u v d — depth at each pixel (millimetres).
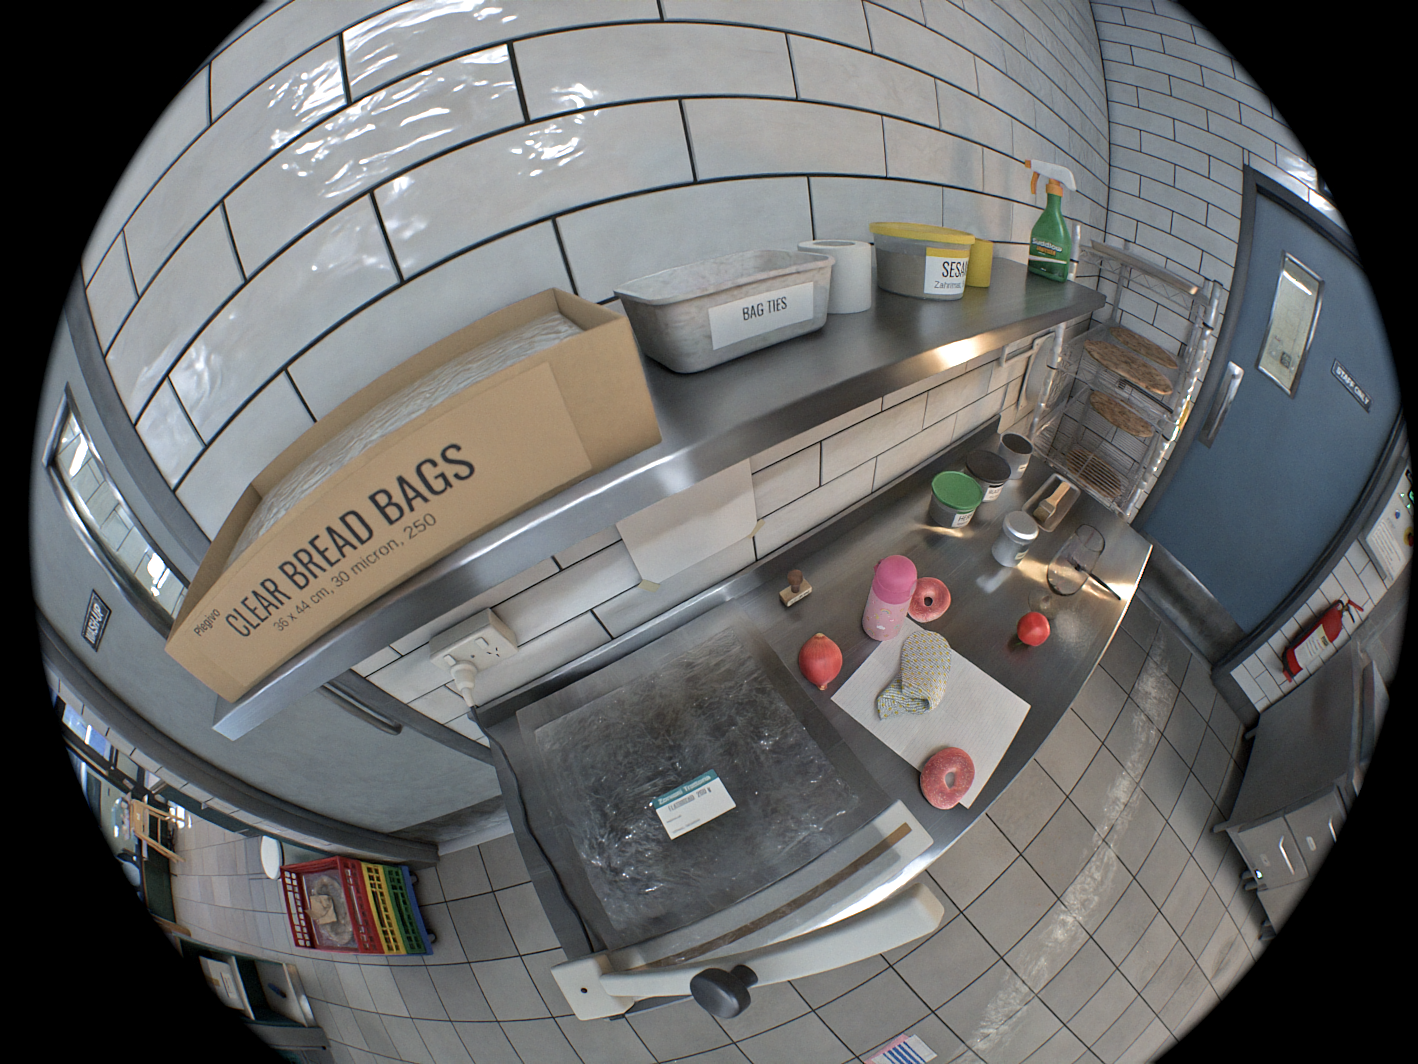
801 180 351
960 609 650
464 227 237
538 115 199
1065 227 373
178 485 140
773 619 712
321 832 552
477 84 148
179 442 127
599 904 352
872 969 653
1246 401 509
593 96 207
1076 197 581
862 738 534
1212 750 604
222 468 183
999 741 469
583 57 171
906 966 628
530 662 599
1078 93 315
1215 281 231
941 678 560
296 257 151
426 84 121
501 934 798
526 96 180
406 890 774
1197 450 829
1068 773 932
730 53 213
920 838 364
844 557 782
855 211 406
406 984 467
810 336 285
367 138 126
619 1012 208
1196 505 899
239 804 301
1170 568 1107
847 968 677
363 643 155
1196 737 704
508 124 192
